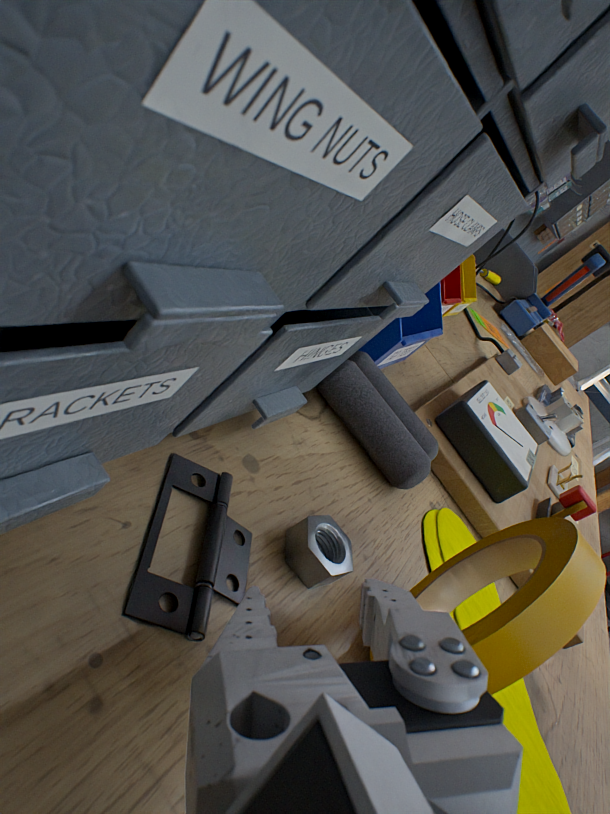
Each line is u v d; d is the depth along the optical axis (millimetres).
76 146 65
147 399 160
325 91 85
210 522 218
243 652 124
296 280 151
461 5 97
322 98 86
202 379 178
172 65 63
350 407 346
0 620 148
